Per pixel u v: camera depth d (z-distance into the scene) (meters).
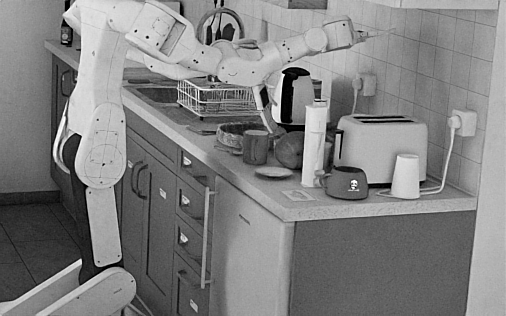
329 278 3.189
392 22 3.728
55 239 5.579
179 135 3.911
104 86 3.381
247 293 3.394
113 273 3.499
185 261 4.036
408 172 3.225
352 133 3.304
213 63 3.306
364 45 3.917
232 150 3.719
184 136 3.884
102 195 3.463
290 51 3.388
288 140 3.468
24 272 5.092
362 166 3.311
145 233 4.483
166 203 4.238
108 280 3.496
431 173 3.533
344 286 3.213
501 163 3.308
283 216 3.094
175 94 4.808
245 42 3.665
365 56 3.913
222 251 3.582
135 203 4.630
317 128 3.280
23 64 5.956
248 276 3.381
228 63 3.298
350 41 3.423
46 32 5.960
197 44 3.275
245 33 4.945
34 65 5.978
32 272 5.097
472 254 3.350
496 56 3.213
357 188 3.191
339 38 3.410
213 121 4.174
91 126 3.334
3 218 5.867
